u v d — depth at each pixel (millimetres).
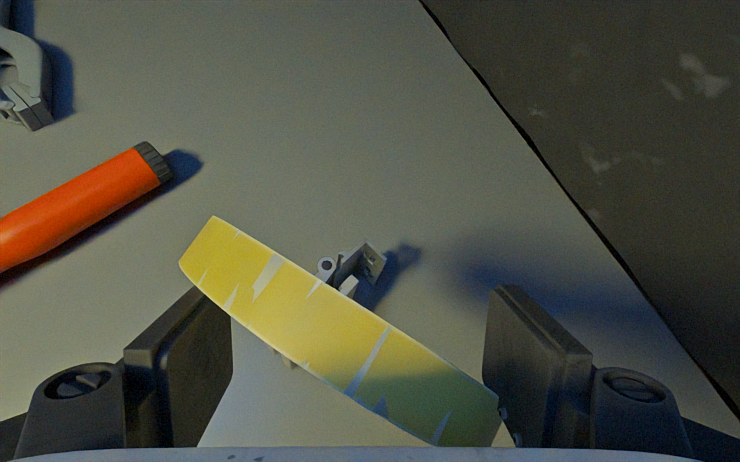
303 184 410
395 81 495
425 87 498
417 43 532
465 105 495
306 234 386
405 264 388
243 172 406
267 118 440
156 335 78
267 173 410
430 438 91
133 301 336
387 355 88
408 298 373
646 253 402
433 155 452
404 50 522
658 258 392
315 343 87
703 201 338
